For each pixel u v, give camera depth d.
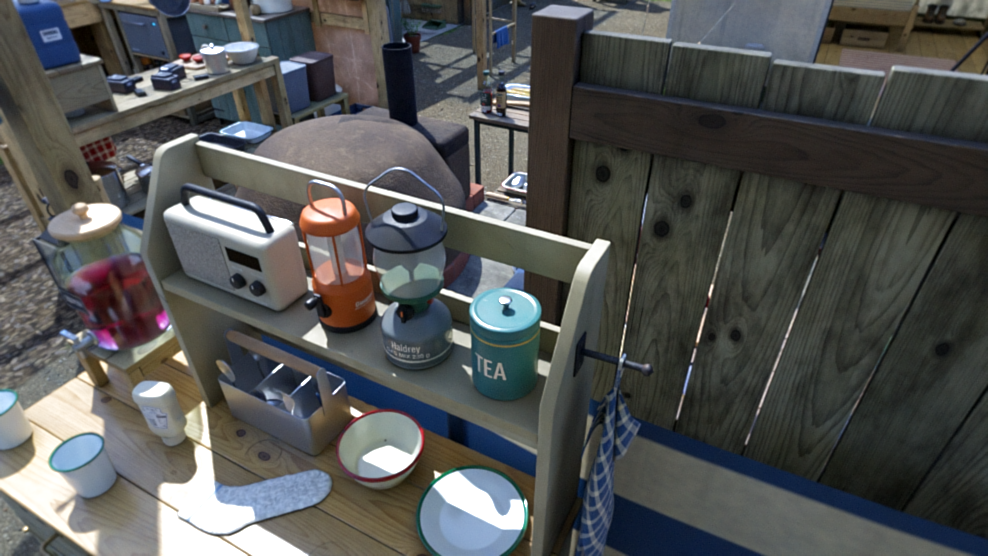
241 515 1.064
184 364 1.389
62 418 1.259
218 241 0.965
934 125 0.694
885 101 0.704
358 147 1.574
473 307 0.804
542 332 0.902
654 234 0.943
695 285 0.957
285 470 1.150
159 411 1.136
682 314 0.998
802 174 0.769
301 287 1.024
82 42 5.230
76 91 2.628
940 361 0.836
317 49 4.634
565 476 0.938
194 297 1.053
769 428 1.037
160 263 1.073
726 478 0.922
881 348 0.866
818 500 0.862
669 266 0.961
